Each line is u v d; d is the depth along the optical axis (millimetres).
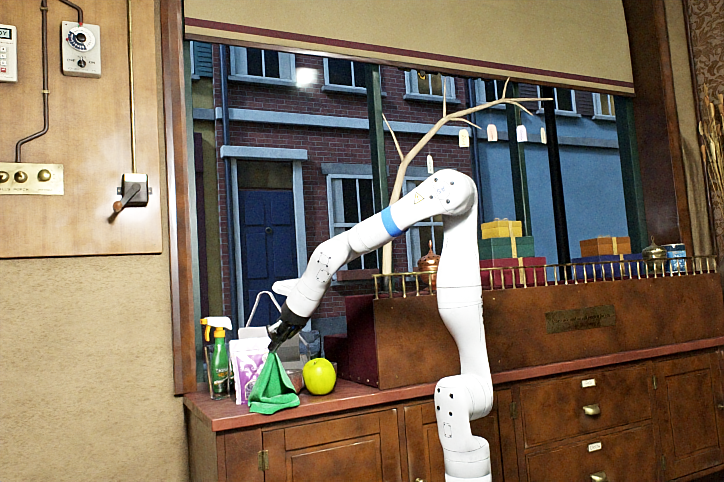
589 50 2900
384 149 2340
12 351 1539
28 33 1624
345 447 1466
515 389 1724
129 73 1734
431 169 1789
